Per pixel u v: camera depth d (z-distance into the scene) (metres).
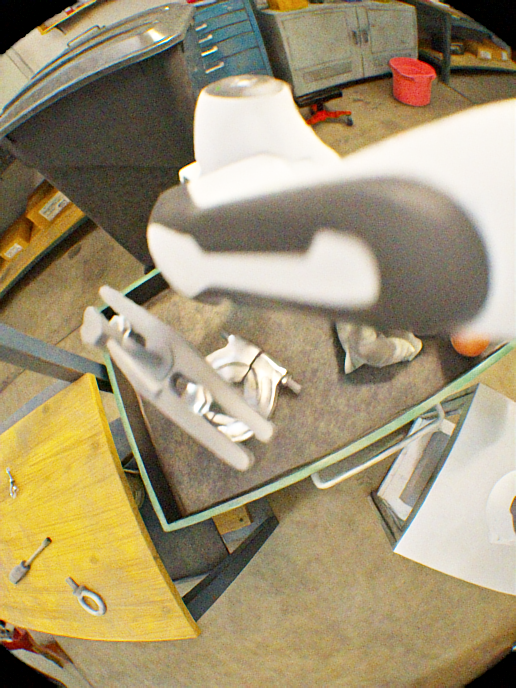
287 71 1.527
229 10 0.937
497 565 0.443
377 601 0.989
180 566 0.739
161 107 0.641
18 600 0.433
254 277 0.155
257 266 0.146
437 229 0.073
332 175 0.102
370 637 0.933
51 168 0.747
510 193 0.062
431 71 1.351
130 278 1.687
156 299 0.621
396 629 0.917
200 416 0.279
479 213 0.069
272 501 1.217
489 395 0.556
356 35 1.263
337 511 1.148
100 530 0.440
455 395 0.709
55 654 1.066
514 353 1.120
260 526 0.997
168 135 0.743
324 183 0.098
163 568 0.416
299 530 1.159
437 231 0.073
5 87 0.951
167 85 0.582
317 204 0.098
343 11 1.073
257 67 1.370
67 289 1.811
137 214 1.087
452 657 0.754
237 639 1.053
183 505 0.501
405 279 0.088
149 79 0.543
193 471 0.513
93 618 0.394
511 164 0.059
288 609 1.062
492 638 0.717
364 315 0.112
